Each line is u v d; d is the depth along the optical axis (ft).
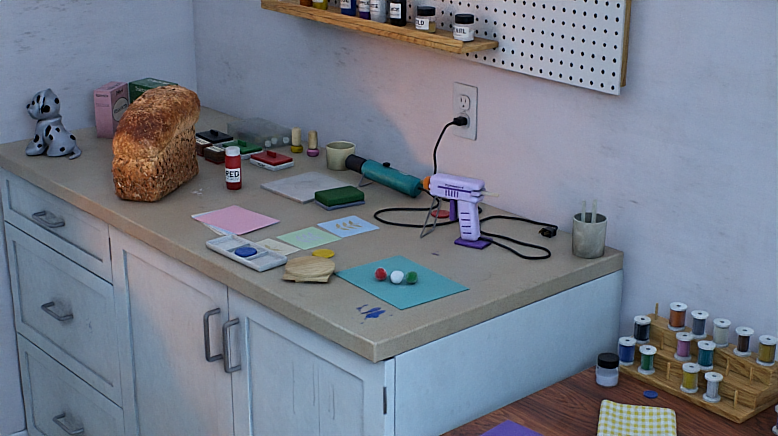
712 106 6.900
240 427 7.716
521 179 8.177
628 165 7.457
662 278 7.451
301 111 9.895
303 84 9.793
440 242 7.697
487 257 7.459
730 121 6.831
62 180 8.850
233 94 10.597
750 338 7.055
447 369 6.739
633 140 7.384
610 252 7.548
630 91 7.318
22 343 10.220
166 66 10.763
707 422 6.611
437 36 7.813
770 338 6.733
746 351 6.847
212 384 7.915
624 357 7.154
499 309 6.902
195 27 10.821
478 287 7.016
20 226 9.696
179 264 7.844
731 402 6.743
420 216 8.155
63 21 10.002
